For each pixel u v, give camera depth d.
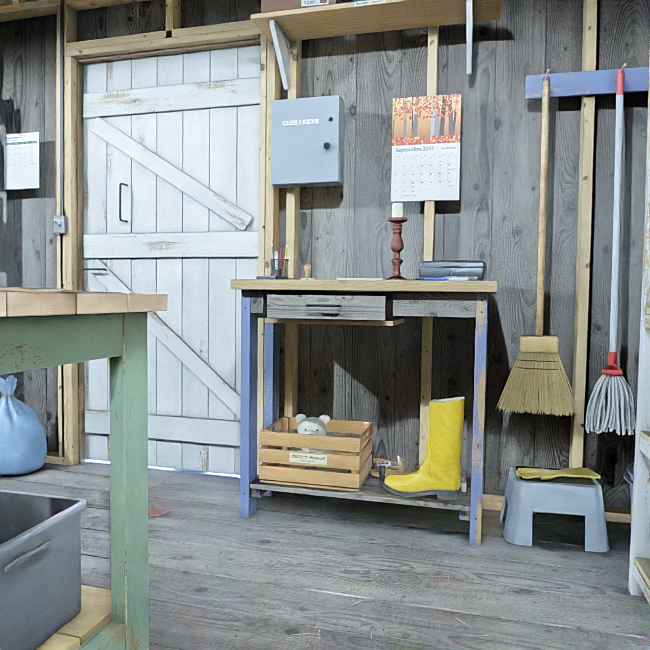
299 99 2.468
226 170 2.757
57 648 1.103
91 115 2.915
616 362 2.151
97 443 3.012
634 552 1.717
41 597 1.109
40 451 2.824
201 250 2.787
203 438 2.827
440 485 2.142
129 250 2.890
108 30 2.889
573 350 2.381
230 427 2.787
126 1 2.833
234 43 2.675
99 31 2.903
